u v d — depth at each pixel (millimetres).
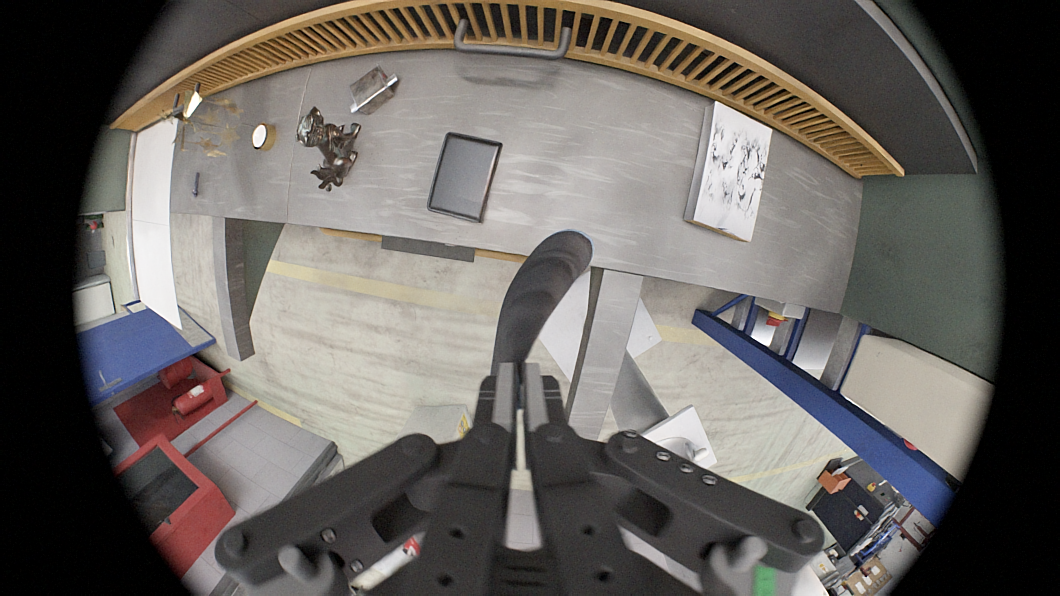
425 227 358
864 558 1821
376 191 346
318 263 1254
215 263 366
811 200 342
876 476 1346
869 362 221
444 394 1406
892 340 228
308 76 300
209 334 1353
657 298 1290
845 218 346
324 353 1369
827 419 468
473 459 58
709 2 159
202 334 1299
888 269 277
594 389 409
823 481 1627
